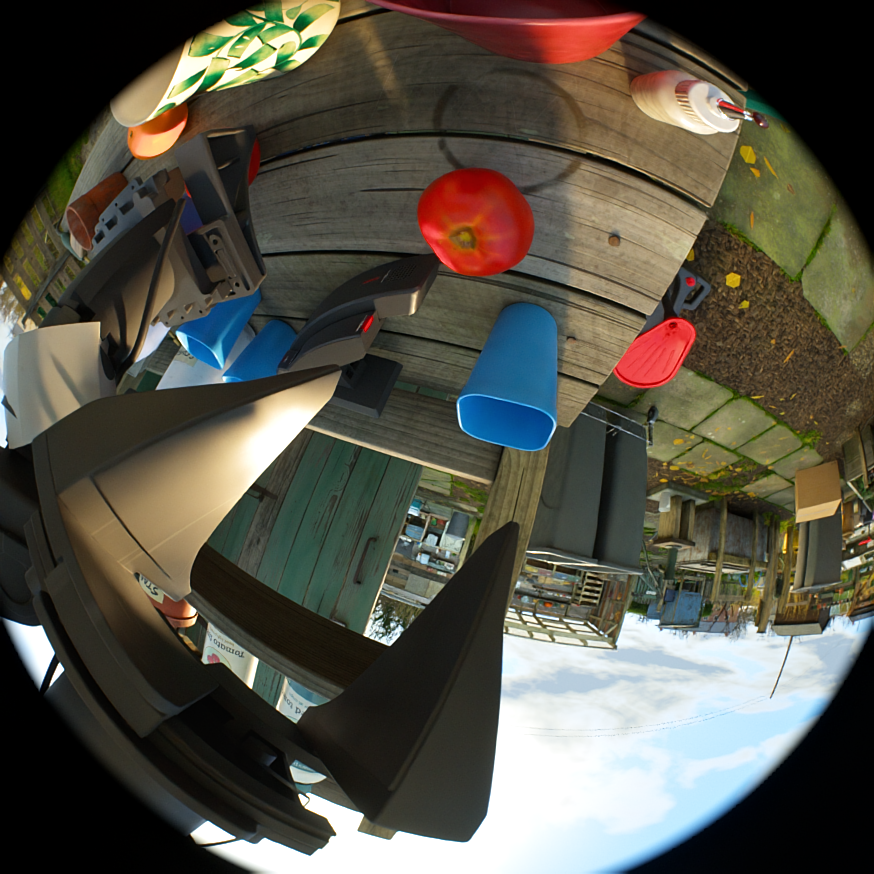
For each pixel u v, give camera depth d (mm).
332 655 210
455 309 239
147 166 86
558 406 318
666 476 1918
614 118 61
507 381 168
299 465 1136
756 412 925
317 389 76
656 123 50
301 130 101
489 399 228
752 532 1698
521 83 61
